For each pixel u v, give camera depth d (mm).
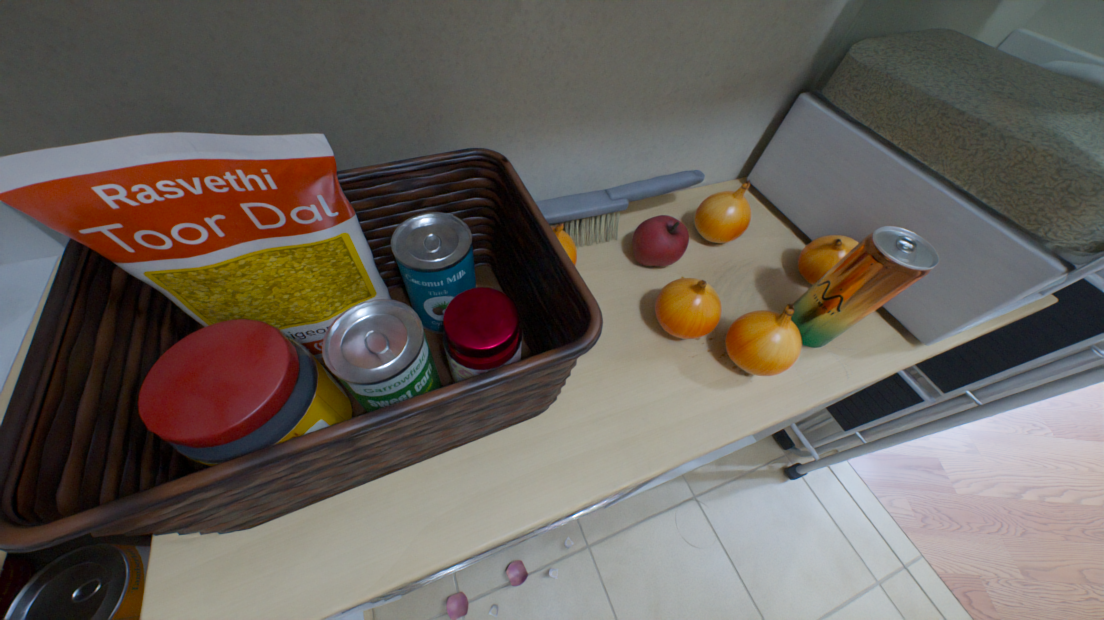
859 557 989
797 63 489
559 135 447
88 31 252
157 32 263
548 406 365
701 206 510
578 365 414
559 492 340
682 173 505
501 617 873
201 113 308
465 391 224
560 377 299
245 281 291
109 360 260
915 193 415
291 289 313
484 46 344
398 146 389
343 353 280
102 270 280
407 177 355
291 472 233
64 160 192
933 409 771
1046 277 343
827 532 1017
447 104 373
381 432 239
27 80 259
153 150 204
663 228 459
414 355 279
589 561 946
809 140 504
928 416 783
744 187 476
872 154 443
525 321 405
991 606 944
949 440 1189
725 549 980
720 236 500
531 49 360
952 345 463
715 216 490
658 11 374
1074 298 577
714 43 424
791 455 1131
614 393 398
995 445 1189
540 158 464
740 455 1121
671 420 385
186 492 186
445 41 330
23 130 279
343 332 291
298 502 303
